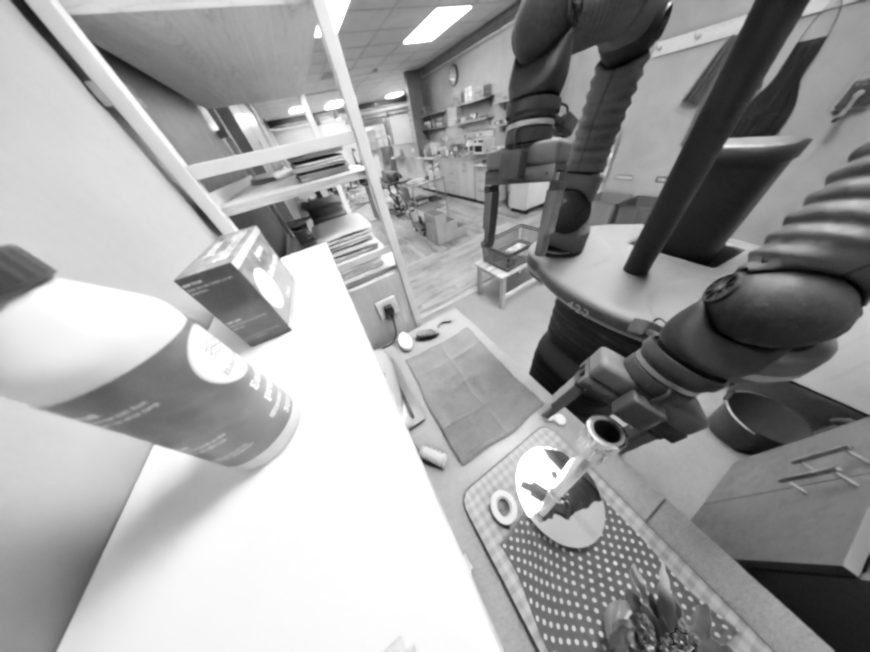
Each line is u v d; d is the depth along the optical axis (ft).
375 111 29.137
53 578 0.417
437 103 17.865
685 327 0.684
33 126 0.784
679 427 0.778
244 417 0.478
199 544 0.462
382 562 0.396
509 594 1.281
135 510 0.533
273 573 0.410
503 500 1.587
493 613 1.261
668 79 6.357
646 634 0.901
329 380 0.727
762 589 1.170
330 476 0.514
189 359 0.390
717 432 3.841
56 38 1.024
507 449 1.852
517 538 1.434
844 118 4.632
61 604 0.413
